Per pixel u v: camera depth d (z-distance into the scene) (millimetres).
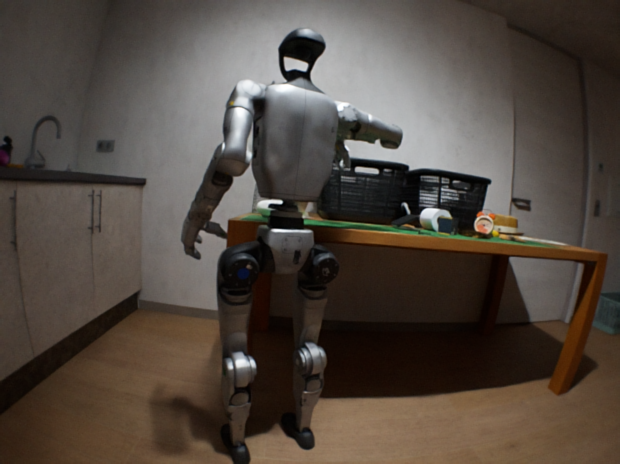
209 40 1693
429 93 1781
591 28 1326
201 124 1767
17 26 874
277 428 983
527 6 1456
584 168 1936
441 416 1061
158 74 1710
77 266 1174
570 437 762
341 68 1748
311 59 772
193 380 1215
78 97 1610
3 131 1027
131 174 1789
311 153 726
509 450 793
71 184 1086
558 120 1896
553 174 1952
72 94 1539
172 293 1895
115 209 1491
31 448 552
